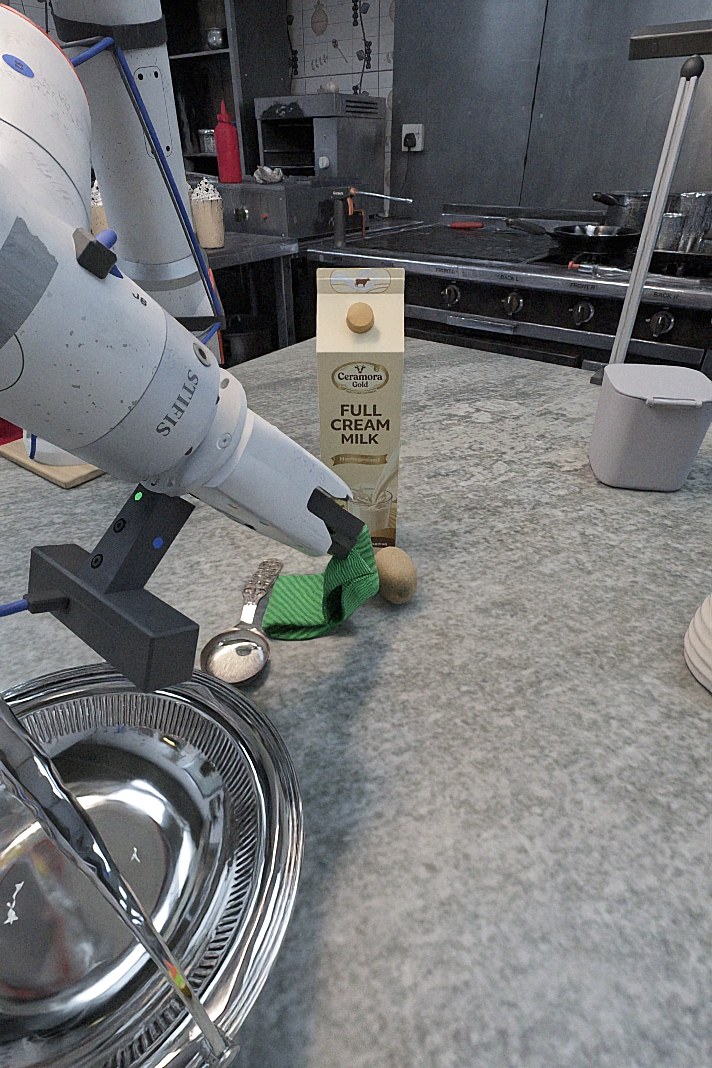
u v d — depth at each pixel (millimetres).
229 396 287
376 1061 258
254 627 473
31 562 315
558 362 1482
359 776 375
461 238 1908
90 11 466
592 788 367
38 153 212
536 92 1984
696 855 332
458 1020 270
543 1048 261
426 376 1029
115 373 220
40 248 190
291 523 309
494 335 1598
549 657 461
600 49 1831
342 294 467
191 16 2388
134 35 484
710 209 1371
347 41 2279
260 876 274
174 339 243
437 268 1533
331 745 394
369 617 502
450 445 790
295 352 1155
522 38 1938
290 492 301
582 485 695
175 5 2321
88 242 202
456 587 535
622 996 277
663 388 633
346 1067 256
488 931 300
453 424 850
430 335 1665
